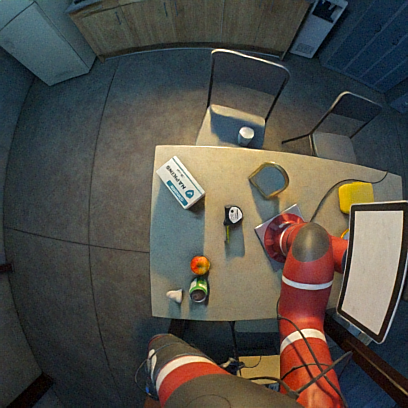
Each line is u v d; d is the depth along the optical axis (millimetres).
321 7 796
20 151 1504
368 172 730
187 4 901
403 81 1058
